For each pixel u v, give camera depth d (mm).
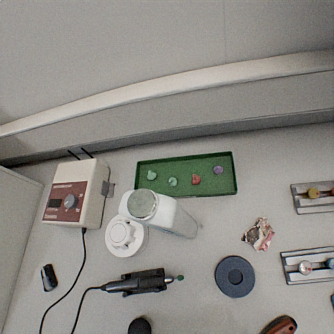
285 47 256
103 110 341
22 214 472
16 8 214
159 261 357
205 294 306
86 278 381
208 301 299
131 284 317
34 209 511
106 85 344
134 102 320
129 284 318
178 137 478
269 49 262
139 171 469
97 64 301
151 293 332
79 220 369
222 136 451
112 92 343
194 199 398
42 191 547
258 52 269
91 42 264
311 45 248
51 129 397
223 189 388
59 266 413
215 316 285
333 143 359
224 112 336
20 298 400
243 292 274
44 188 554
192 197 396
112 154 530
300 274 258
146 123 375
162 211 202
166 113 346
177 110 338
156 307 317
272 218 333
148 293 333
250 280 279
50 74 317
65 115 359
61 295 377
